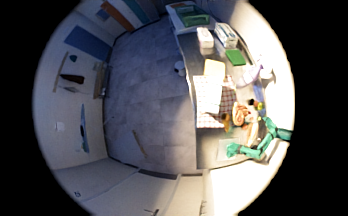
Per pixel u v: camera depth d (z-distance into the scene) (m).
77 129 1.304
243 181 0.177
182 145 1.357
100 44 2.026
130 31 2.232
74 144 1.094
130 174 1.270
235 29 0.376
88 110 1.737
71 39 0.853
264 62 0.168
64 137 0.875
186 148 1.324
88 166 1.121
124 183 0.949
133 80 1.921
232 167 0.368
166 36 1.762
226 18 0.385
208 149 0.471
